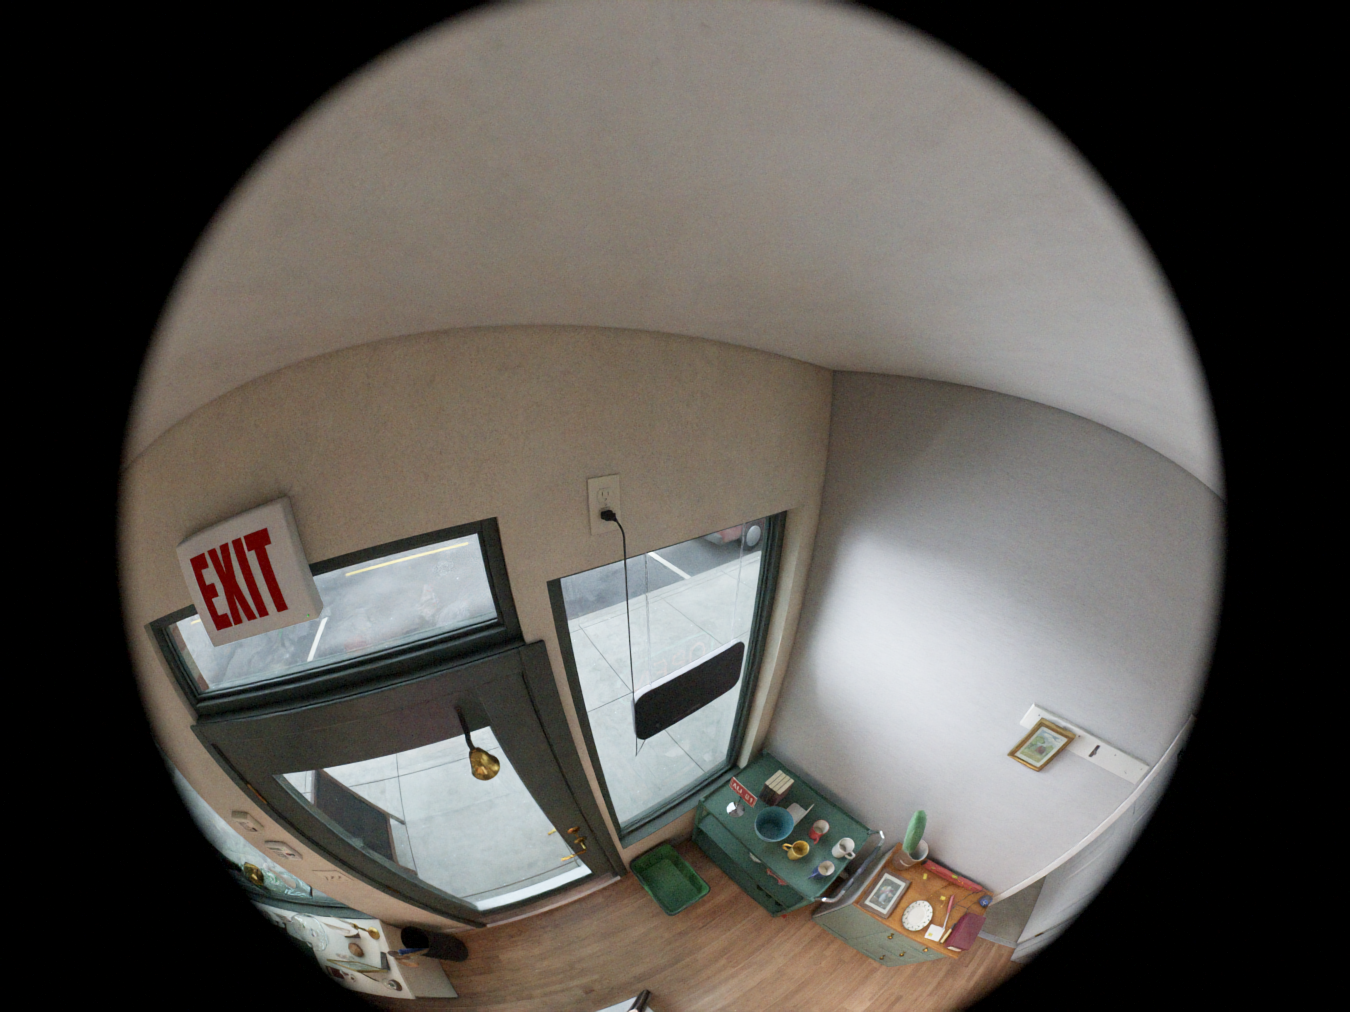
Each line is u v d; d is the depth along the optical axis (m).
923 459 0.840
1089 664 0.392
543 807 0.833
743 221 0.173
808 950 0.801
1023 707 0.590
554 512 0.609
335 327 0.213
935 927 0.404
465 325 0.395
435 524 0.479
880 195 0.103
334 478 0.347
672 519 0.786
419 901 0.569
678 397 0.691
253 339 0.110
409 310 0.264
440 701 0.555
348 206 0.060
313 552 0.344
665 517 0.772
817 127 0.064
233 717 0.191
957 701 0.813
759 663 1.450
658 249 0.231
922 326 0.326
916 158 0.059
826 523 1.194
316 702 0.365
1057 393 0.332
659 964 0.823
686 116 0.070
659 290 0.350
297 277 0.087
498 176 0.098
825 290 0.294
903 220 0.119
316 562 0.368
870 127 0.052
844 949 0.730
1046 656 0.539
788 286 0.303
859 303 0.311
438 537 0.513
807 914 1.065
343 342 0.271
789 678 1.496
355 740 0.430
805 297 0.331
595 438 0.612
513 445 0.525
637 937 1.008
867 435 0.980
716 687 1.179
